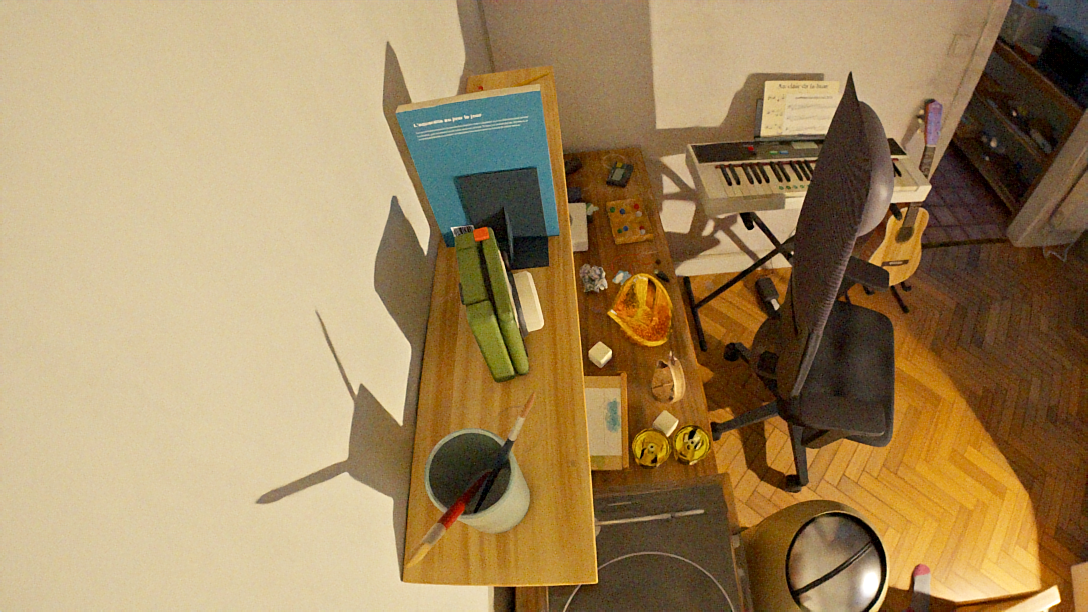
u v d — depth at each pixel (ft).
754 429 5.300
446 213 1.854
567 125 4.777
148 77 0.523
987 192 7.016
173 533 0.513
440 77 2.275
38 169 0.358
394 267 1.521
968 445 4.550
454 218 1.878
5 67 0.294
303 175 0.985
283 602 0.716
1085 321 5.024
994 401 4.776
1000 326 5.386
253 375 0.765
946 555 3.879
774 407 5.064
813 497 4.681
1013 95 6.590
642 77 4.302
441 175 1.696
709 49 4.016
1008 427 4.516
